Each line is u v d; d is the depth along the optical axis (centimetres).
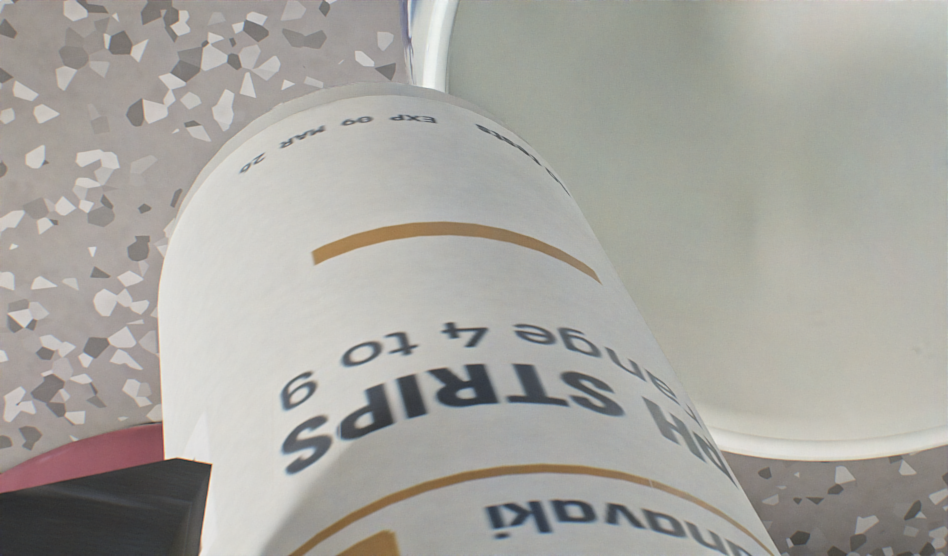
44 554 6.4
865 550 26.7
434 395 9.9
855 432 19.7
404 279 11.2
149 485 7.9
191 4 22.1
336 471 9.5
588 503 8.9
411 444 9.4
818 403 20.1
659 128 22.3
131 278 23.7
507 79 21.3
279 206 12.7
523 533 8.6
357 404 10.0
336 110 14.0
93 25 22.1
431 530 8.7
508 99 21.2
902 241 22.1
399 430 9.6
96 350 24.1
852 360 20.8
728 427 19.5
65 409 24.5
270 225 12.5
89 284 23.7
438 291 11.0
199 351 12.0
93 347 24.1
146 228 23.4
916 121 22.5
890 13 22.1
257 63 22.5
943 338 20.8
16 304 23.7
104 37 22.2
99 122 22.7
